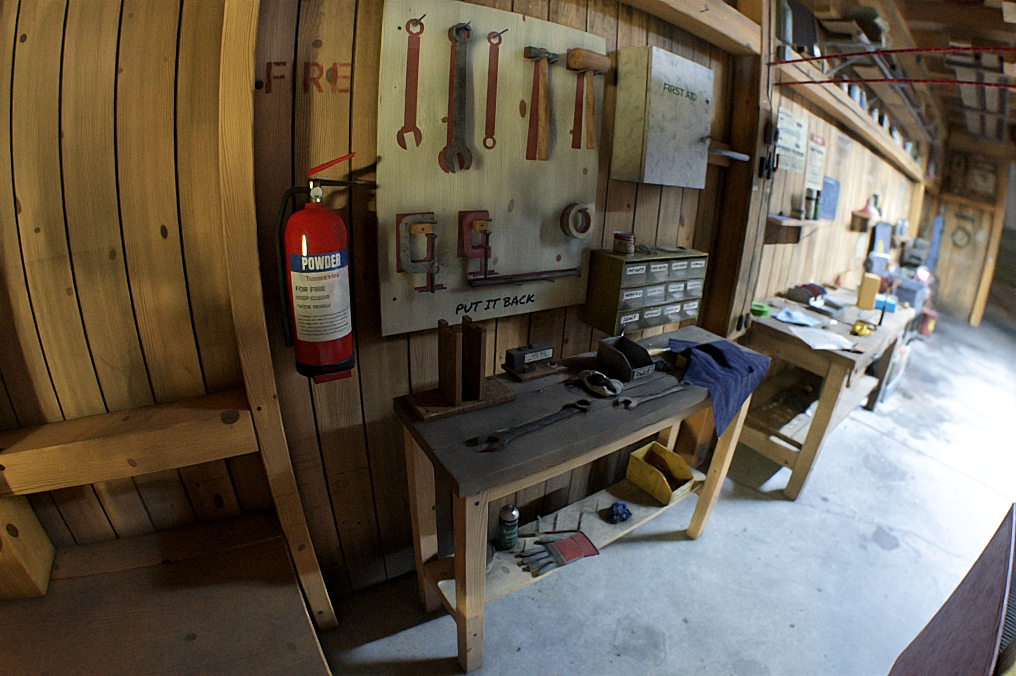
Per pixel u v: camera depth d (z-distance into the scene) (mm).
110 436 795
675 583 1612
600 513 1619
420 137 1089
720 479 1719
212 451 951
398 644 1324
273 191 977
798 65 1773
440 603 1478
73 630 634
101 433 797
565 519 1588
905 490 1991
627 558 1755
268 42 839
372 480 1404
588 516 1604
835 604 1383
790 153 2178
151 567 904
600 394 1237
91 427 808
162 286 893
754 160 1721
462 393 1185
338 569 1441
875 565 1530
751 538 1818
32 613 612
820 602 1410
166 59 724
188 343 968
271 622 855
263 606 892
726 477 2261
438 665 1261
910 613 1226
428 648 1322
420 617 1445
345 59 953
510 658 1306
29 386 735
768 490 2135
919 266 4402
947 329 5183
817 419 1906
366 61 982
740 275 1908
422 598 1461
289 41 864
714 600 1510
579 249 1496
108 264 800
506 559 1397
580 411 1158
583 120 1333
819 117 2303
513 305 1425
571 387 1283
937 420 2706
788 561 1655
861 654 1125
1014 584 481
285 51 869
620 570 1693
